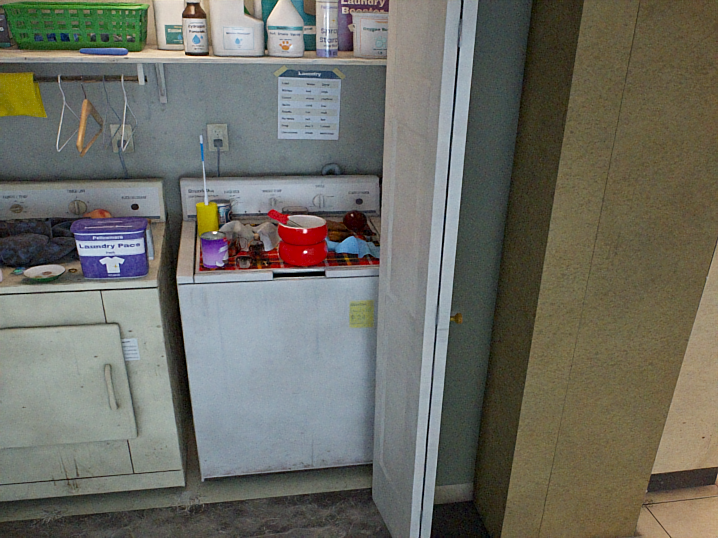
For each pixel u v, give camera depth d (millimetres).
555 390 2111
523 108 1938
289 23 2284
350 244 2422
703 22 1651
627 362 2113
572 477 2306
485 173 2039
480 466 2531
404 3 1726
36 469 2444
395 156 1929
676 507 2663
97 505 2543
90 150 2711
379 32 2356
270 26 2288
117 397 2333
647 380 2164
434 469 2127
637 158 1791
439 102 1594
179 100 2687
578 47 1623
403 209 1916
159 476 2566
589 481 2331
